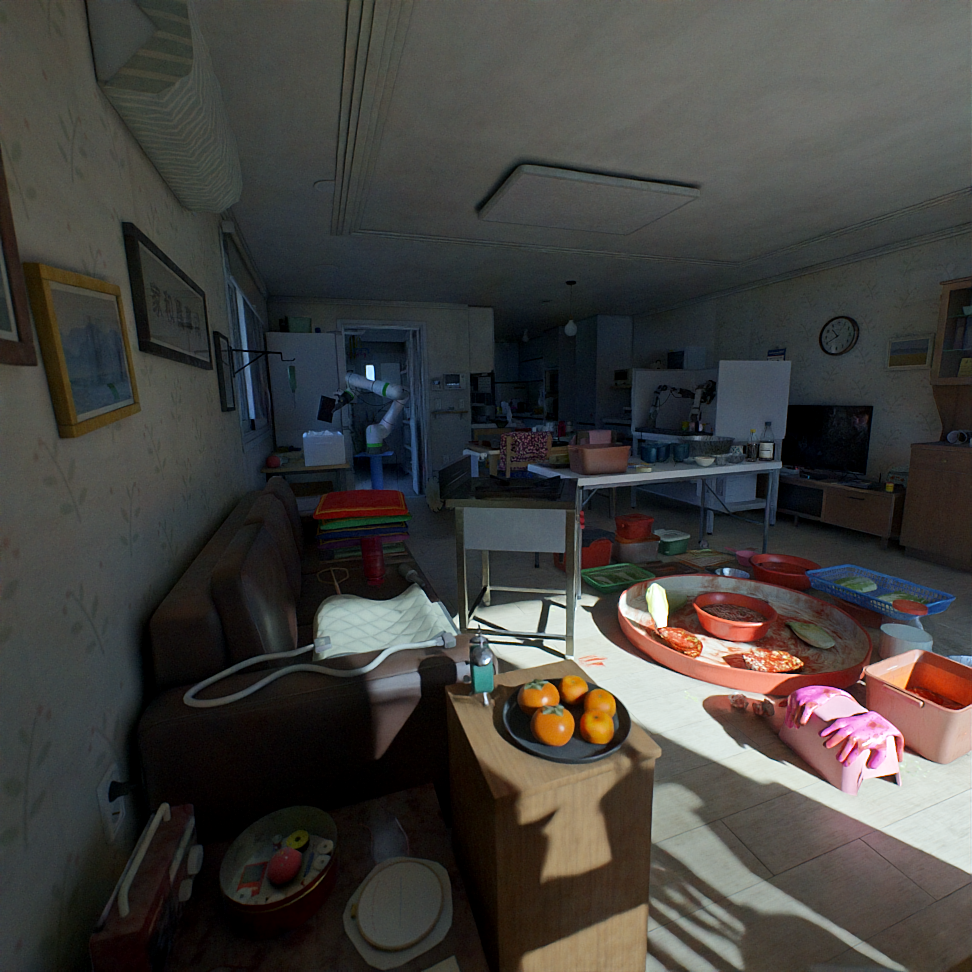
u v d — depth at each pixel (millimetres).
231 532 1766
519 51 1582
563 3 1392
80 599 893
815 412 4310
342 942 798
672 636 2376
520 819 822
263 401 4390
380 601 1738
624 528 3504
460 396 6020
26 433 770
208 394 2079
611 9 1417
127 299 1244
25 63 856
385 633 1507
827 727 1523
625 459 2893
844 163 2413
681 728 1780
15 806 675
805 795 1474
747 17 1458
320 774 1110
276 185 2523
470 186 2585
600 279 4729
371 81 1674
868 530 3742
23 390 772
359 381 4190
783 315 4723
